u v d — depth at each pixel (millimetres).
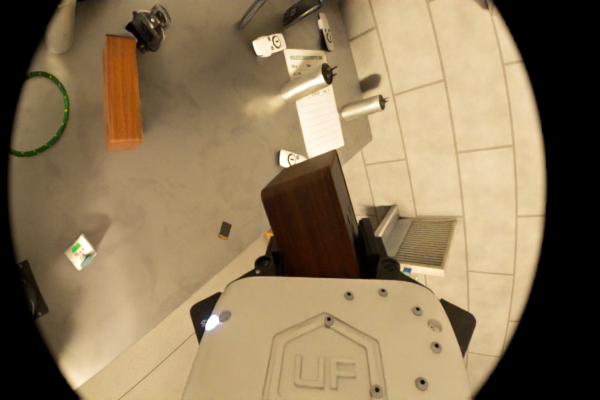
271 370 74
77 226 335
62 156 324
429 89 840
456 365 66
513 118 676
